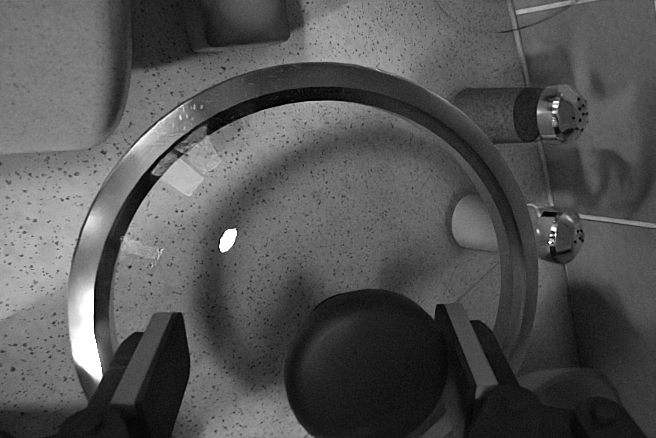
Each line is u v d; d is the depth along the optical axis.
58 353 0.195
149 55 0.207
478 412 0.113
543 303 0.439
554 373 0.329
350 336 0.119
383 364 0.122
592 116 0.362
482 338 0.138
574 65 0.353
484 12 0.347
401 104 0.167
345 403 0.120
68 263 0.195
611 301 0.432
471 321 0.145
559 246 0.287
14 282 0.183
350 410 0.121
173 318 0.131
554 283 0.448
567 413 0.113
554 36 0.352
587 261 0.430
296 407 0.119
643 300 0.407
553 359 0.463
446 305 0.145
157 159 0.144
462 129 0.175
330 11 0.265
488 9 0.349
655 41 0.306
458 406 0.124
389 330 0.122
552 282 0.445
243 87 0.150
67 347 0.198
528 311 0.196
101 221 0.142
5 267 0.180
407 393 0.125
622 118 0.347
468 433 0.120
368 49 0.284
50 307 0.192
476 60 0.346
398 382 0.124
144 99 0.208
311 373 0.117
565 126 0.277
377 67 0.290
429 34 0.314
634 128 0.344
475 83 0.348
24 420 0.189
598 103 0.354
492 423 0.103
